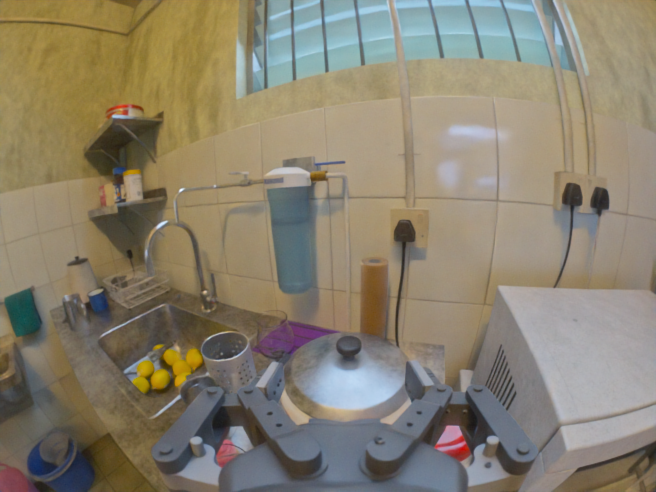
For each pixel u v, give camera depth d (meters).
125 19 0.771
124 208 1.121
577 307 0.255
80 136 0.803
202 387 0.375
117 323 0.689
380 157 0.527
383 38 0.487
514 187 0.415
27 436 0.359
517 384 0.221
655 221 0.217
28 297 0.566
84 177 0.875
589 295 0.274
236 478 0.051
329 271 0.658
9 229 0.504
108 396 0.371
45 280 0.696
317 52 0.569
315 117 0.564
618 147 0.252
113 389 0.397
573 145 0.322
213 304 0.792
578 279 0.376
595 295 0.267
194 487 0.051
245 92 0.680
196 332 0.826
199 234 0.851
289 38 0.591
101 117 0.890
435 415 0.076
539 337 0.223
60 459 0.389
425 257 0.541
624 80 0.178
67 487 0.332
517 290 0.355
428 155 0.482
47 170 0.668
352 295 0.647
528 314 0.278
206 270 0.886
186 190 0.562
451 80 0.415
